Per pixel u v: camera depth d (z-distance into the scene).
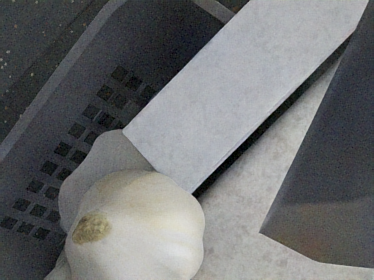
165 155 0.275
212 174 0.297
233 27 0.275
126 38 1.131
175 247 0.243
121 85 1.181
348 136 0.111
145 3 1.091
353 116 0.113
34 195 1.187
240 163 0.271
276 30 0.270
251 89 0.269
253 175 0.267
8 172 1.120
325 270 0.252
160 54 1.195
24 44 1.453
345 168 0.105
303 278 0.254
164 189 0.254
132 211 0.245
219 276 0.264
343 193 0.102
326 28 0.264
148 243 0.242
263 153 0.267
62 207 1.062
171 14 1.116
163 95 0.280
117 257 0.242
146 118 0.280
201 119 0.273
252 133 0.295
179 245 0.243
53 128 1.133
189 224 0.249
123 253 0.242
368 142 0.105
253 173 0.267
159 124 0.278
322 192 0.107
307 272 0.254
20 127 1.098
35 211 1.376
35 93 1.424
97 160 1.042
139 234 0.242
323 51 0.262
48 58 1.428
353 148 0.107
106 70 1.140
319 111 0.138
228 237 0.265
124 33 1.122
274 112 0.294
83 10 1.426
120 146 1.058
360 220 0.102
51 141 1.145
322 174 0.110
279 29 0.269
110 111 1.198
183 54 1.212
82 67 1.103
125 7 1.087
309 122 0.263
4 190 1.135
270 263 0.259
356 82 0.120
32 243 1.248
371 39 0.125
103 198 0.253
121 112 1.217
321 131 0.119
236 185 0.268
